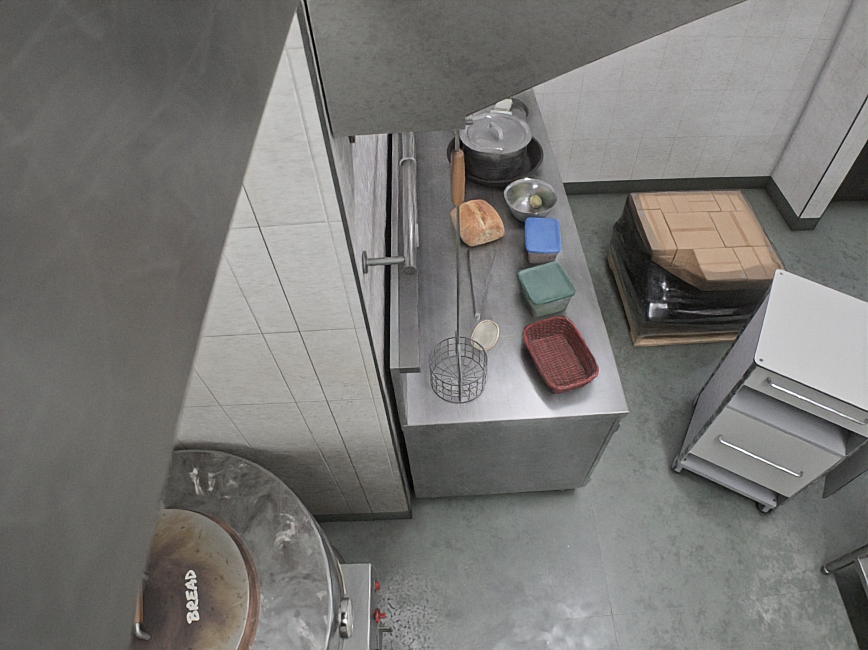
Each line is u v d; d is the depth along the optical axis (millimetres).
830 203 3207
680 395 2455
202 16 219
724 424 1831
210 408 1404
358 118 779
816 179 2805
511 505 2192
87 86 139
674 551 2039
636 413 2413
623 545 2067
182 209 197
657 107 2852
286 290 1045
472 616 1944
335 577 1314
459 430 1647
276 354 1216
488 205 2042
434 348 1633
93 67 142
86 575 128
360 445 1607
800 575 1940
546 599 1965
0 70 107
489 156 2152
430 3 652
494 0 651
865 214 3137
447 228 2100
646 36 689
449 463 1847
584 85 2747
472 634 1906
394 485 1875
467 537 2123
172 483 1377
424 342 1779
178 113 196
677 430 2350
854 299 1657
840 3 2366
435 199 2207
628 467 2261
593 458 1867
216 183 231
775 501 2014
